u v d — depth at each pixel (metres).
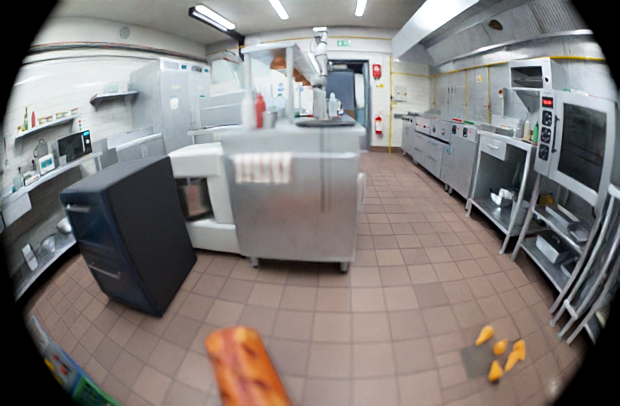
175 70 2.594
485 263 1.272
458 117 2.945
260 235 1.276
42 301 0.509
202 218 1.528
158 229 1.048
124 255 0.743
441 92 3.634
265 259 1.536
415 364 0.720
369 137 4.779
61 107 1.126
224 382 0.491
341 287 1.268
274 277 1.360
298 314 1.079
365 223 1.981
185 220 1.494
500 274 1.125
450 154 2.346
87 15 0.896
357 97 10.139
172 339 0.817
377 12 3.030
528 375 0.376
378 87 4.342
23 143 0.591
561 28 0.478
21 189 0.495
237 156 1.047
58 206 1.250
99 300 0.879
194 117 3.259
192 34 3.321
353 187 1.113
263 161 1.029
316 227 1.218
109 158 1.833
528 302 0.805
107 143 1.763
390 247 1.617
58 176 1.248
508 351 0.582
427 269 1.336
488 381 0.487
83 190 0.630
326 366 0.777
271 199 1.181
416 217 2.030
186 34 3.221
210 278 1.315
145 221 0.937
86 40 1.142
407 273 1.328
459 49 2.451
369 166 3.765
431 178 3.124
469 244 1.524
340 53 4.151
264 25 3.677
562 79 0.745
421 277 1.274
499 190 1.796
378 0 2.534
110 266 0.775
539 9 0.588
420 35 2.167
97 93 1.574
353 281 1.309
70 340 0.449
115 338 0.674
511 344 0.611
